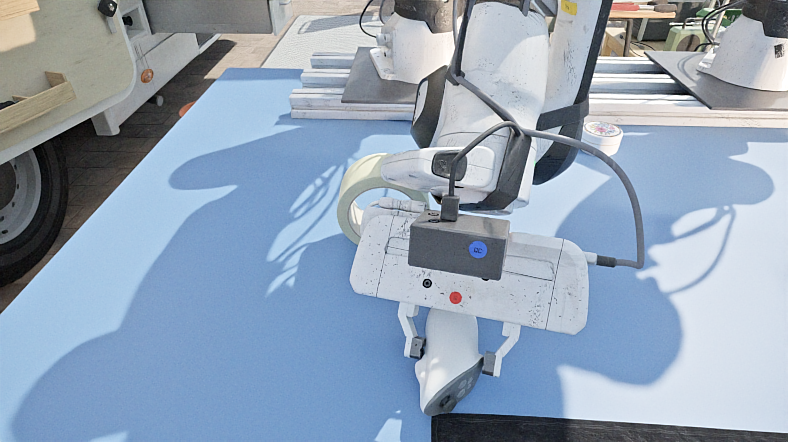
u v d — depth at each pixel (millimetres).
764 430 385
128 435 380
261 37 4117
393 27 842
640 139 790
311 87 924
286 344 452
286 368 431
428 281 405
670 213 623
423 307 490
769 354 445
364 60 960
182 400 405
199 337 458
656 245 571
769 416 395
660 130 817
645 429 381
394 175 384
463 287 398
